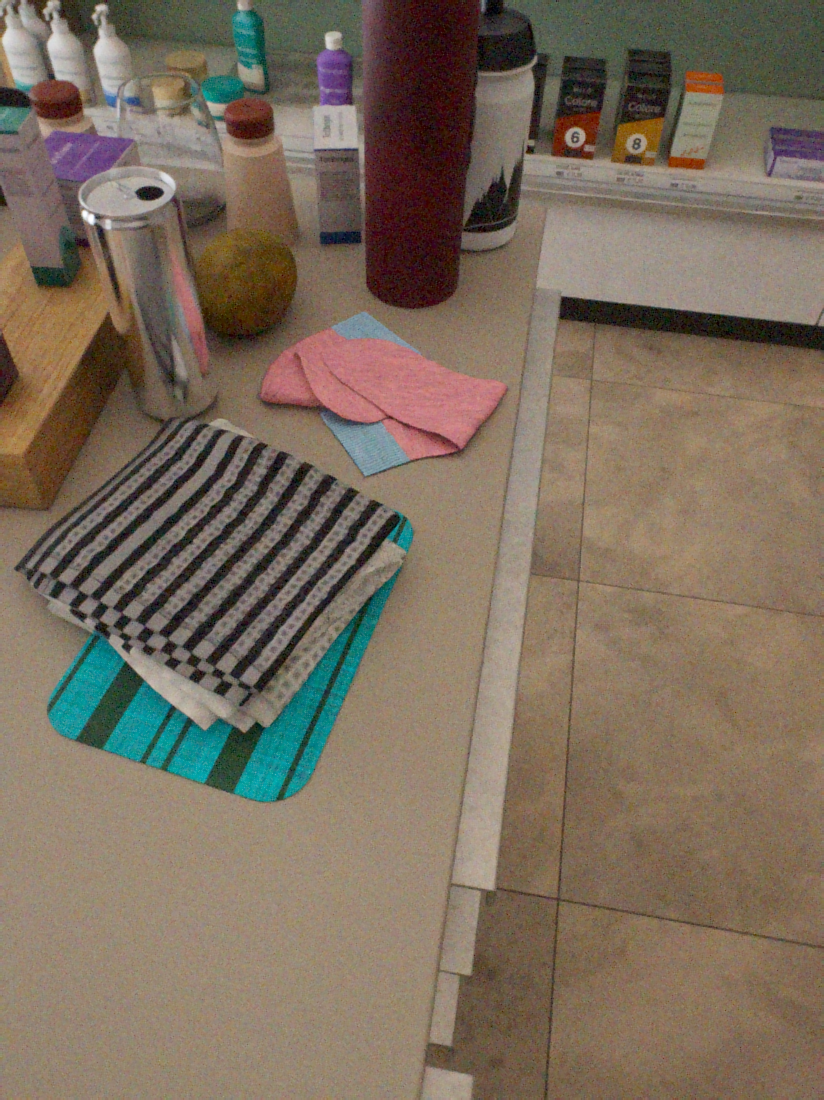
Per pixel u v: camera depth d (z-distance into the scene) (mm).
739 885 1307
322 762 451
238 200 714
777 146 1806
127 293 525
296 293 710
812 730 1473
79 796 437
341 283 720
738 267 1947
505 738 510
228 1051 367
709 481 1839
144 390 586
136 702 469
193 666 448
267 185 705
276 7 2099
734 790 1402
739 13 1945
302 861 418
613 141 1842
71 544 494
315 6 2083
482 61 631
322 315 692
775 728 1474
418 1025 375
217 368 648
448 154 610
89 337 589
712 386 2034
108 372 619
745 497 1811
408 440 600
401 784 444
